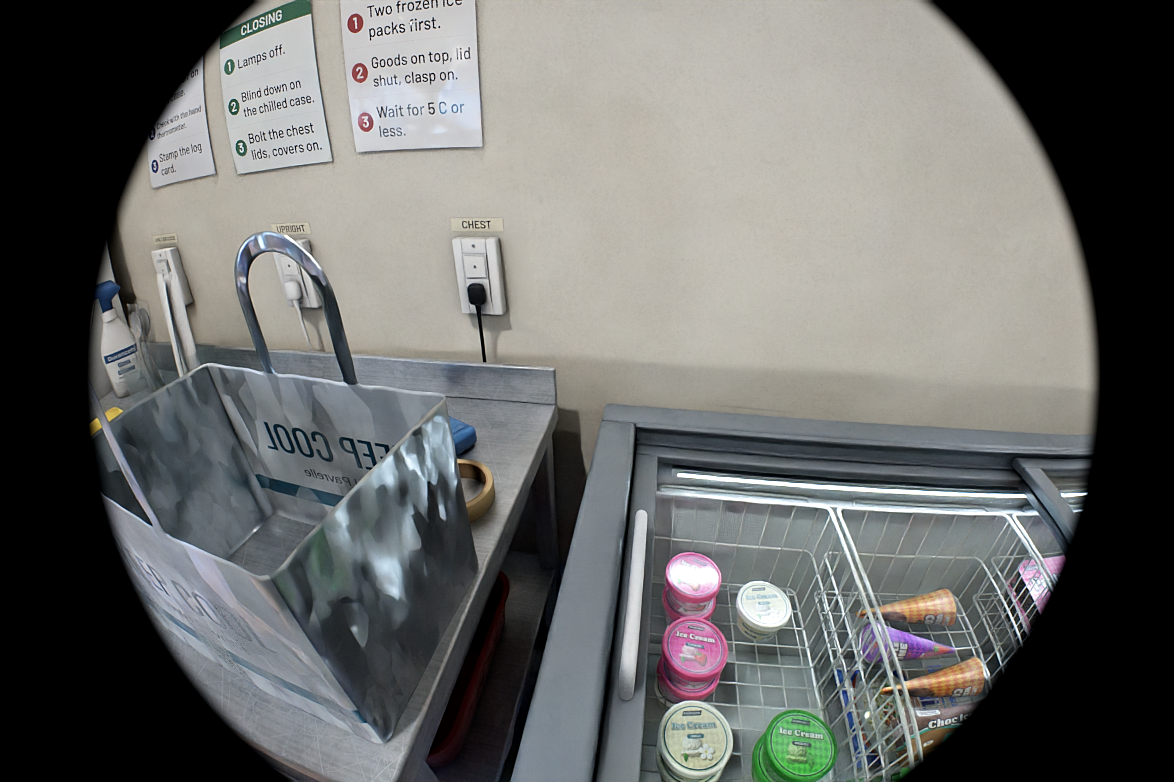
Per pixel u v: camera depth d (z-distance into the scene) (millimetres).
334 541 231
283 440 416
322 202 679
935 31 445
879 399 692
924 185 538
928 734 438
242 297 342
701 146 566
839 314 640
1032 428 667
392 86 579
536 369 679
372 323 772
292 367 755
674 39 511
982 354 628
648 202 610
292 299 730
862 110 512
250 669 282
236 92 604
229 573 199
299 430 402
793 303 644
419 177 639
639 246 640
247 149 648
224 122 633
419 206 660
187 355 704
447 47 547
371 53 560
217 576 207
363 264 721
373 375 734
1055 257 538
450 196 647
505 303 712
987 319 602
